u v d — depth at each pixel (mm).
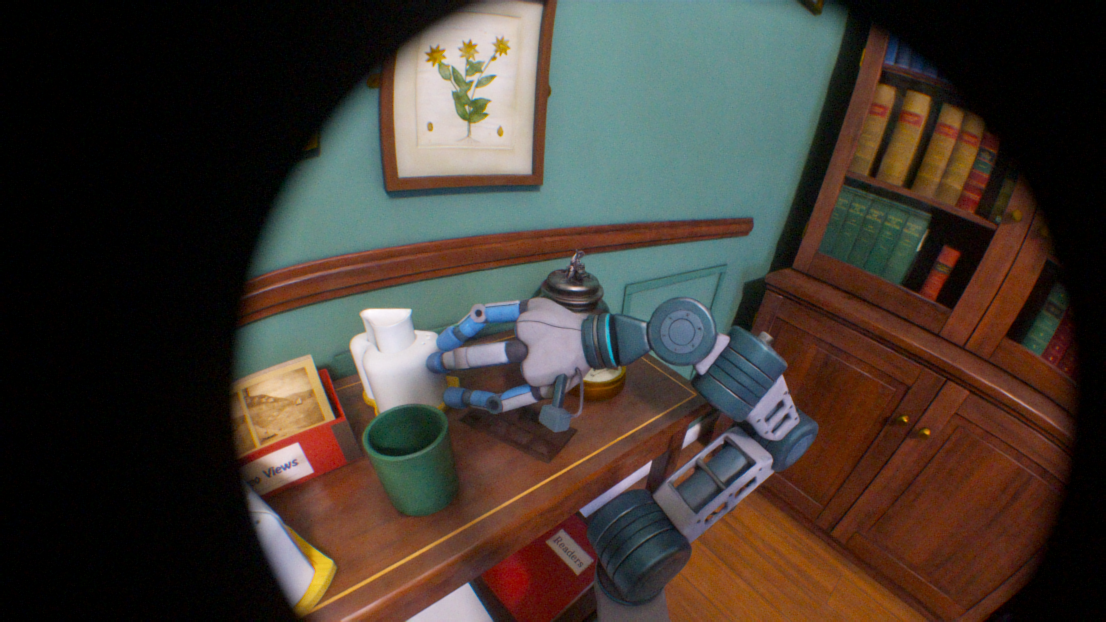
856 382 1028
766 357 353
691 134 721
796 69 835
